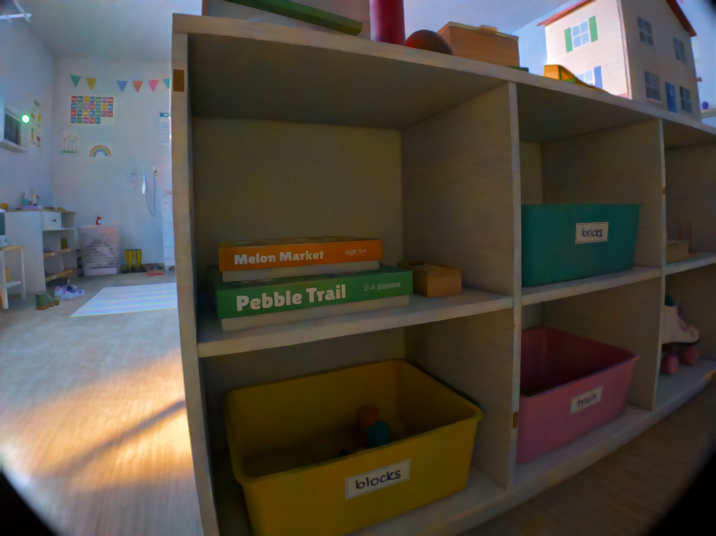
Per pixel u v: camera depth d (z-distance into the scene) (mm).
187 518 639
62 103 4144
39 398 1080
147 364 1430
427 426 747
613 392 767
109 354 1530
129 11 3346
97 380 1257
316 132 814
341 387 809
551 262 671
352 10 744
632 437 806
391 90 616
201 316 524
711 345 1019
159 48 4211
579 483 690
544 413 671
